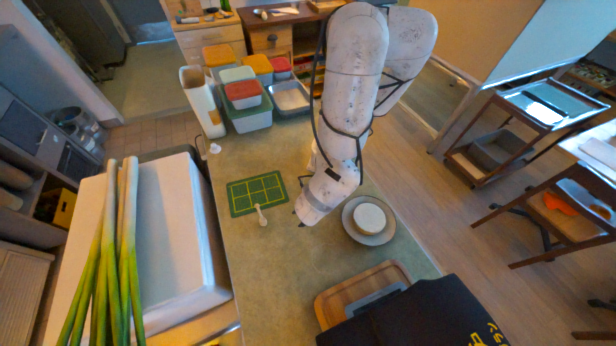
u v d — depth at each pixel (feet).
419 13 0.972
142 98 8.473
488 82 4.920
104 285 1.216
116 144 6.980
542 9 3.733
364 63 0.822
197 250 1.626
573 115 4.496
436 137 6.472
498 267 4.927
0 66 5.327
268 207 2.048
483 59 4.664
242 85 2.411
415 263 1.775
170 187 1.956
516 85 8.942
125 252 1.369
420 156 6.918
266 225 1.948
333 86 0.913
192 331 2.007
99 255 1.383
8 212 3.677
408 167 6.637
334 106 0.955
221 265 2.024
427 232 5.391
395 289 1.533
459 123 7.931
